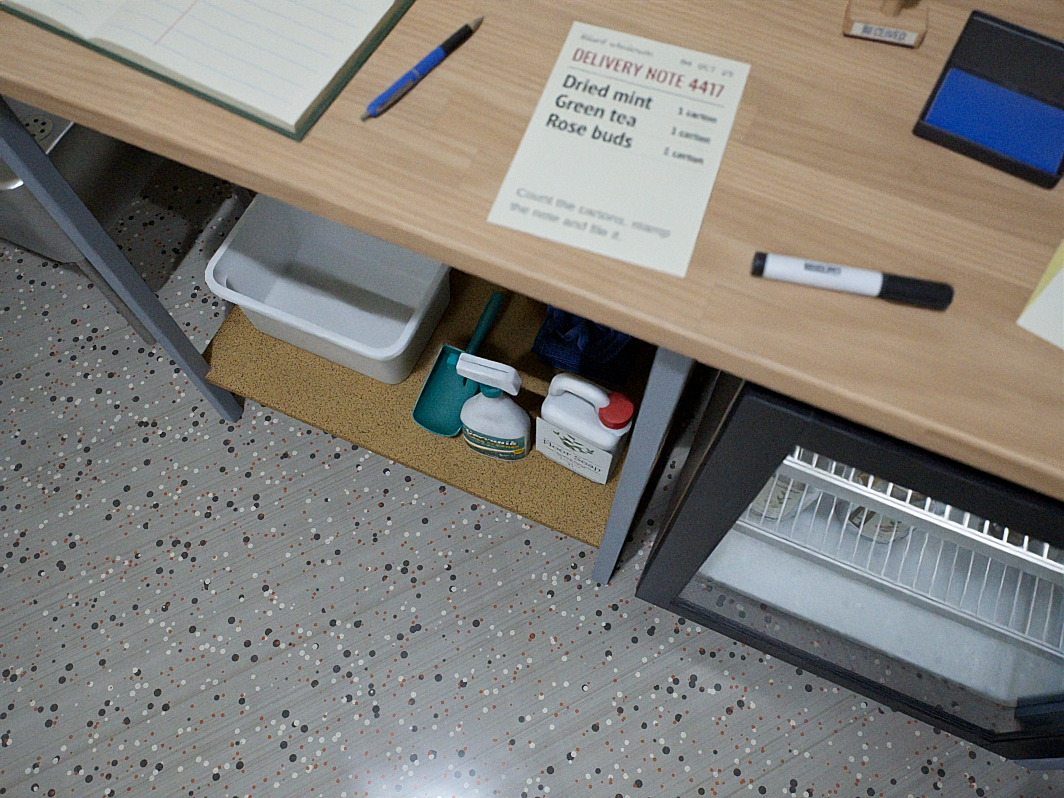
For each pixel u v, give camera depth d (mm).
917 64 685
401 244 642
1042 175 625
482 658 1391
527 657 1392
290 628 1409
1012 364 575
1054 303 571
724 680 1379
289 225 1444
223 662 1387
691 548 999
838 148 650
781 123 660
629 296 595
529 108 664
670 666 1388
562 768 1324
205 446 1541
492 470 1336
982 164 644
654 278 601
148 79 675
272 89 653
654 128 655
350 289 1466
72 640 1400
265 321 1364
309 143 649
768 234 617
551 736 1343
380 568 1451
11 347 1621
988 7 712
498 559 1458
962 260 609
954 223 622
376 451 1351
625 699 1366
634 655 1394
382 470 1523
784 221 622
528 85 674
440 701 1364
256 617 1417
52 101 679
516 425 1230
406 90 671
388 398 1386
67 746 1334
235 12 685
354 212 630
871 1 683
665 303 593
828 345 580
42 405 1572
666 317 588
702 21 704
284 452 1537
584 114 661
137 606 1423
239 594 1432
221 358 1415
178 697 1364
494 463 1341
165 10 682
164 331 1249
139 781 1314
